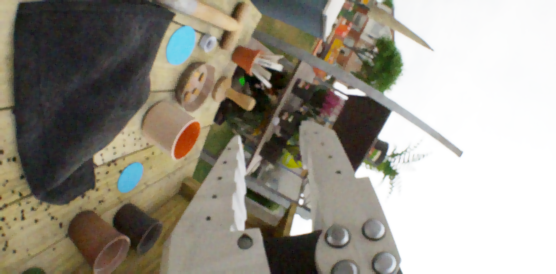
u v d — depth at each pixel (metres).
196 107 0.442
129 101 0.223
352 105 1.509
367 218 0.051
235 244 0.052
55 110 0.142
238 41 0.505
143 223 0.339
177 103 0.400
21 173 0.115
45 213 0.157
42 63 0.106
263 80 0.541
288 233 0.476
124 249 0.273
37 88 0.109
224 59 0.491
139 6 0.175
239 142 0.108
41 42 0.096
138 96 0.236
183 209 0.573
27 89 0.097
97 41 0.148
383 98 0.678
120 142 0.284
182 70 0.360
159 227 0.397
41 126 0.129
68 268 0.208
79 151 0.176
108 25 0.150
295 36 4.703
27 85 0.096
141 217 0.349
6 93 0.080
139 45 0.208
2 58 0.064
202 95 0.458
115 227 0.331
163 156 0.441
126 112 0.226
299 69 0.792
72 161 0.170
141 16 0.186
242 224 0.084
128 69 0.203
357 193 0.058
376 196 0.056
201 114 0.530
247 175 0.860
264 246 0.055
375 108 0.906
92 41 0.143
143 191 0.414
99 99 0.182
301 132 0.109
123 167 0.315
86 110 0.174
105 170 0.269
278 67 0.555
